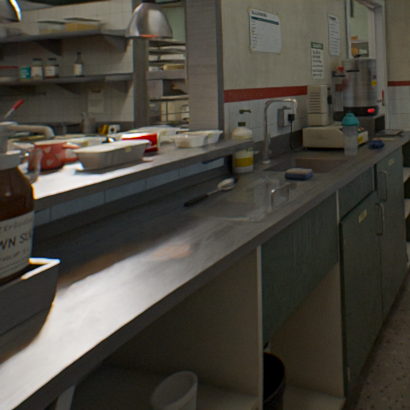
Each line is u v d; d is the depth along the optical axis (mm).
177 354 1174
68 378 630
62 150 1281
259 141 2047
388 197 2222
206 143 1617
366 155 2084
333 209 1573
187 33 1853
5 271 739
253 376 1088
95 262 946
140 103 3755
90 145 1434
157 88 1940
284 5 2379
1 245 734
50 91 4114
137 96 3729
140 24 1495
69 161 1273
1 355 682
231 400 1079
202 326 1148
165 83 1947
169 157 1367
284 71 2340
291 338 1662
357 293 1716
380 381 1825
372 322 1874
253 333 1091
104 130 3653
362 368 1904
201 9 1828
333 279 1604
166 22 1557
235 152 1627
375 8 4371
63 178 1118
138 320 725
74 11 4024
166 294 781
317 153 2197
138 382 1177
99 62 3898
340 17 3208
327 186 1503
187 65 1858
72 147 1273
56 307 777
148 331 1212
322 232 1472
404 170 2905
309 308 1637
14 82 3878
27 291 750
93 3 3940
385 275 2097
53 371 622
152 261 930
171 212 1283
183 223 1174
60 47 4066
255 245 1049
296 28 2504
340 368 1586
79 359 640
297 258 1295
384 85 4318
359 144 2447
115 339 687
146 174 1206
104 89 3868
